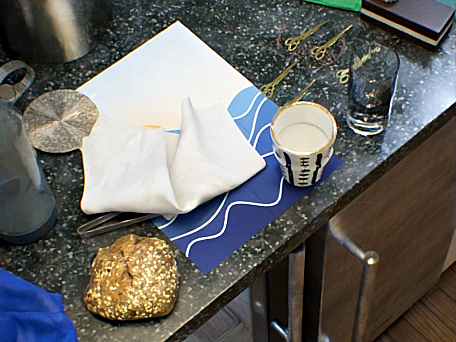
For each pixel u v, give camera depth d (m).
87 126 1.234
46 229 1.147
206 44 1.312
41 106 1.252
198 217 1.167
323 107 1.132
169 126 1.240
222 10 1.344
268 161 1.208
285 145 1.177
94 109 1.248
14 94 1.260
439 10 1.282
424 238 1.699
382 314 1.849
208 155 1.165
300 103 1.137
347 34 1.317
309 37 1.315
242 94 1.265
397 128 1.232
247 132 1.232
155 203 1.130
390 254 1.611
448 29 1.302
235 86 1.272
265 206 1.173
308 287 1.514
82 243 1.151
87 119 1.240
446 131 1.392
